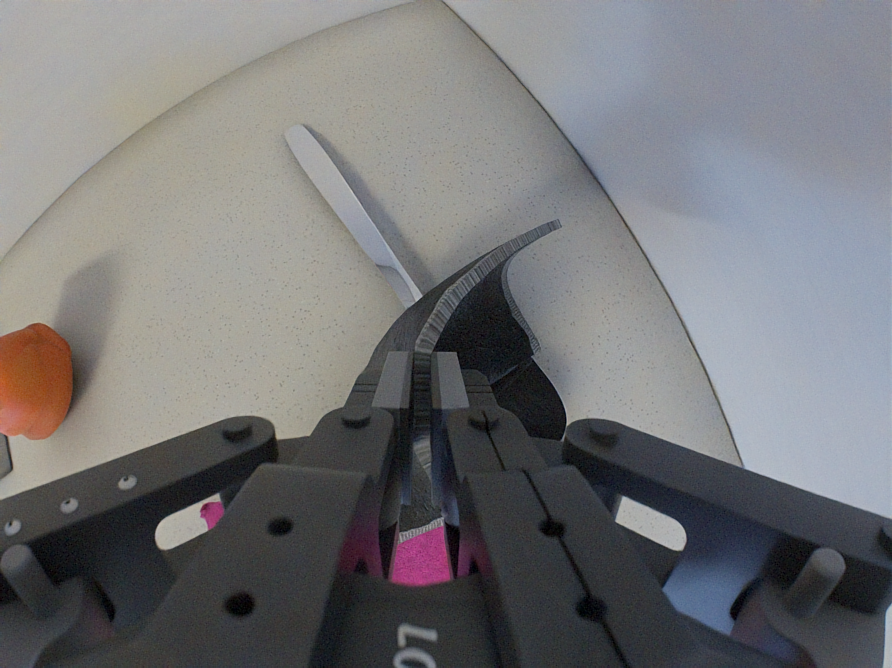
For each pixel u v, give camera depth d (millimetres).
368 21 251
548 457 58
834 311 99
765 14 68
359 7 245
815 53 61
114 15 131
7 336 129
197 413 187
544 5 167
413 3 257
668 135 148
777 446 153
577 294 204
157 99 221
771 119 93
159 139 227
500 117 228
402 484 70
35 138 158
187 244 208
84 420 183
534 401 180
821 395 116
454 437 55
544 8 169
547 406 176
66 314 197
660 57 124
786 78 77
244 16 201
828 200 85
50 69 125
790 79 76
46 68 122
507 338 177
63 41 117
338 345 197
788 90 79
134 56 172
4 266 206
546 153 222
